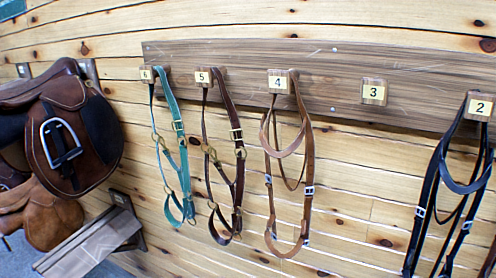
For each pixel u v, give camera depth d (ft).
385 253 2.727
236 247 3.807
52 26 3.792
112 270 6.703
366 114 2.191
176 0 2.644
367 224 2.691
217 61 2.637
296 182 2.890
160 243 4.772
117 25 3.149
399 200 2.428
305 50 2.210
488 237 2.120
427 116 1.960
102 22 3.248
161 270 5.247
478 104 1.506
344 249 2.958
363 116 2.209
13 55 4.818
